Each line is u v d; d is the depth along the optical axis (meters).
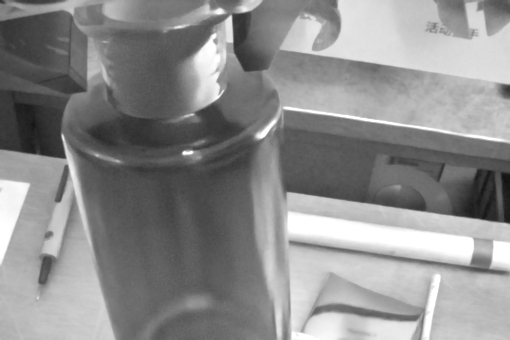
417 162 1.518
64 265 0.708
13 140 1.037
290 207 0.769
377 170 1.321
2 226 0.730
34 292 0.688
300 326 0.685
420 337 0.684
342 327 0.675
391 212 0.773
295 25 0.628
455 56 0.628
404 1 0.599
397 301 0.697
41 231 0.731
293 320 0.688
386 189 1.304
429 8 0.600
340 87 0.943
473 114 0.930
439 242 0.723
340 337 0.669
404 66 0.641
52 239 0.707
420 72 0.971
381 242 0.724
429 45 0.624
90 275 0.704
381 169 1.323
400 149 0.963
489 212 1.508
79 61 0.324
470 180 1.666
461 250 0.721
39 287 0.680
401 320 0.684
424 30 0.615
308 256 0.733
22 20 0.297
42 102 0.985
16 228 0.731
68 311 0.678
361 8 0.609
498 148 0.913
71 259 0.713
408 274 0.727
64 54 0.312
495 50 0.618
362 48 0.635
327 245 0.733
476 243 0.723
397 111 0.924
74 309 0.680
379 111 0.921
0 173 0.772
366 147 0.968
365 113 0.918
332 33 0.565
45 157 0.789
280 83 0.941
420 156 0.967
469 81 0.967
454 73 0.639
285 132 0.969
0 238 0.721
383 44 0.629
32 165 0.781
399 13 0.607
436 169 1.524
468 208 1.616
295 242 0.742
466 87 0.959
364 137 0.929
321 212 0.767
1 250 0.712
